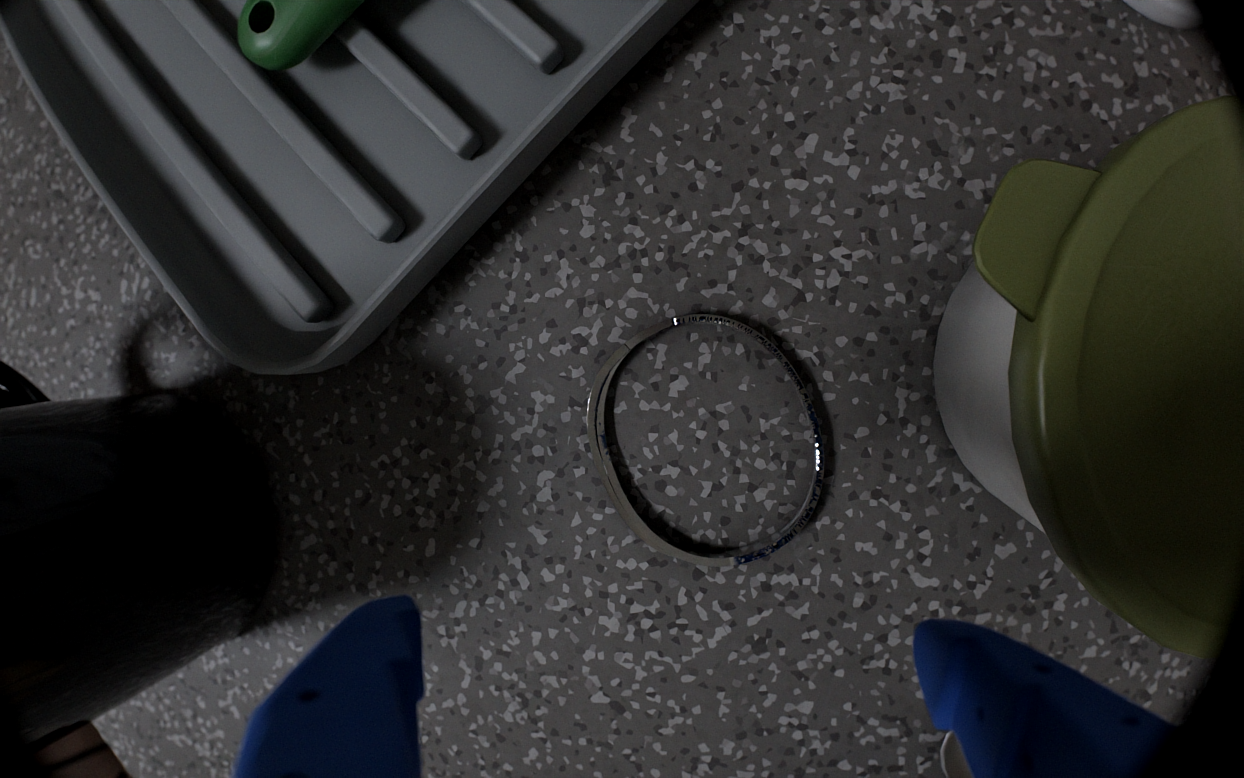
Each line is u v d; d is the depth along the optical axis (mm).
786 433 147
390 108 160
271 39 143
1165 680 129
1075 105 133
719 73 148
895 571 142
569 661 157
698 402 150
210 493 149
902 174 141
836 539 145
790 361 146
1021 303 82
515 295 158
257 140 167
